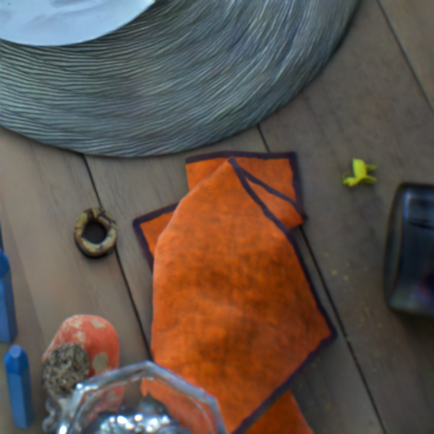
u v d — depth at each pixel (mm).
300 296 643
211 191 668
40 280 663
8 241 674
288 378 615
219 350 613
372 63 734
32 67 725
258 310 627
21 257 669
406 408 632
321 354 645
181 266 643
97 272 666
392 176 697
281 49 734
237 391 605
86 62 727
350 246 676
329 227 681
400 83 728
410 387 637
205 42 735
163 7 747
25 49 731
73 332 567
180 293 638
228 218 657
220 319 620
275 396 607
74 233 675
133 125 706
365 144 707
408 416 630
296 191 689
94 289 661
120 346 645
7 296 581
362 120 715
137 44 733
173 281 642
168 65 727
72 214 682
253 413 599
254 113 712
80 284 662
